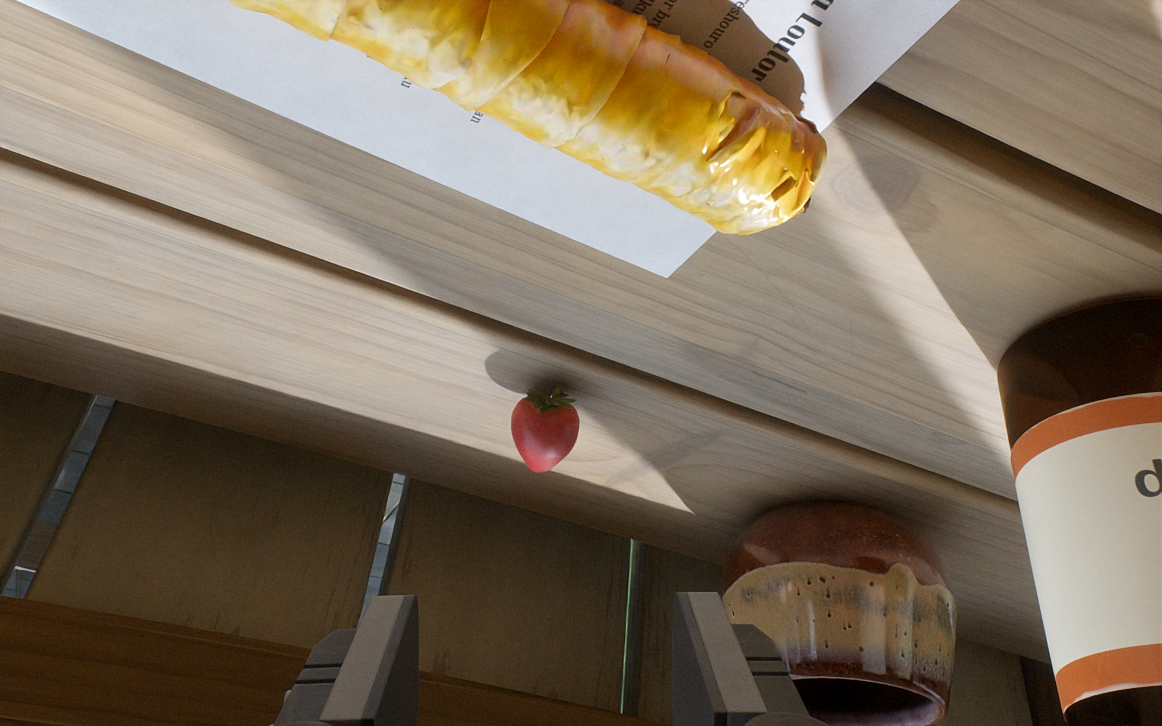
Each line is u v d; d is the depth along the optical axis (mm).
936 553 368
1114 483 232
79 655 328
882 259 254
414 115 225
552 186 240
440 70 175
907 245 248
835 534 354
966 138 226
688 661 140
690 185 196
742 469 364
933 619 348
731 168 193
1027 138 217
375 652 132
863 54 200
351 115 227
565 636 445
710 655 132
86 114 237
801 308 275
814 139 203
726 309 278
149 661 335
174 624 376
